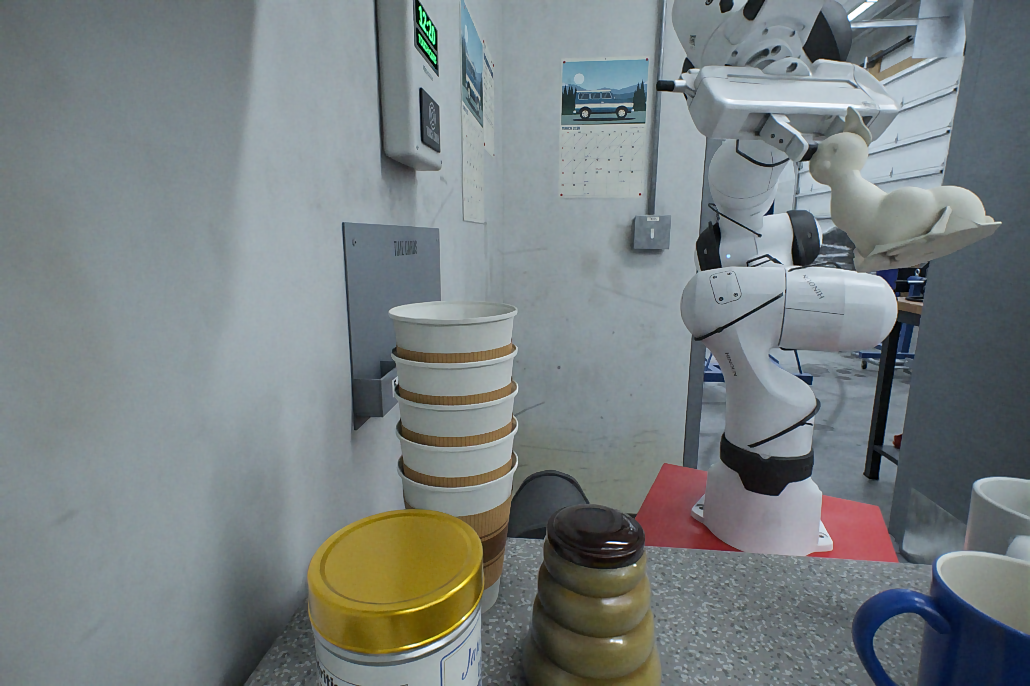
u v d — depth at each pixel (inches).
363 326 22.19
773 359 166.83
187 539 12.13
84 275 9.40
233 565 13.87
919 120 290.88
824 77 20.31
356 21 21.18
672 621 14.80
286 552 16.54
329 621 8.32
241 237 13.87
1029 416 56.76
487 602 15.06
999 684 9.86
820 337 25.56
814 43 23.45
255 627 14.96
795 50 21.08
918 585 16.46
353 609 8.13
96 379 9.68
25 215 8.38
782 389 26.53
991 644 9.89
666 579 16.59
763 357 26.71
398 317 13.04
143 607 10.92
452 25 38.83
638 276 73.28
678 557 17.72
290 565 16.81
